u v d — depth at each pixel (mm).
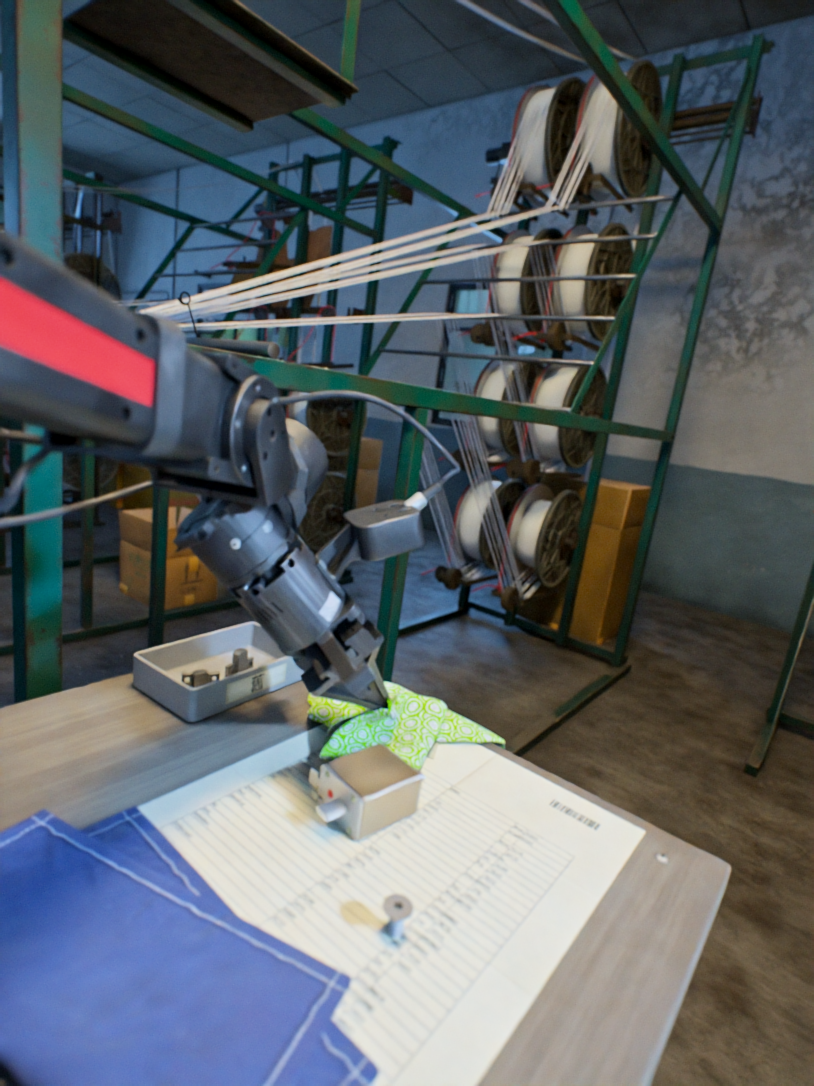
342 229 3267
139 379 232
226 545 353
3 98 570
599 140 2317
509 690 2431
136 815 360
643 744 2145
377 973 282
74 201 3830
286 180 6150
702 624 3686
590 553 3008
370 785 372
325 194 3533
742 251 3711
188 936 285
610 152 2319
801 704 2682
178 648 537
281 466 343
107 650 2310
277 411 325
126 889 306
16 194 573
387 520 394
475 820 398
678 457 4058
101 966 265
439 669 2540
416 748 447
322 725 487
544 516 2596
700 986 1215
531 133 2460
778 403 3670
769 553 3778
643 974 300
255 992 263
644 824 417
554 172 2508
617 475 4327
